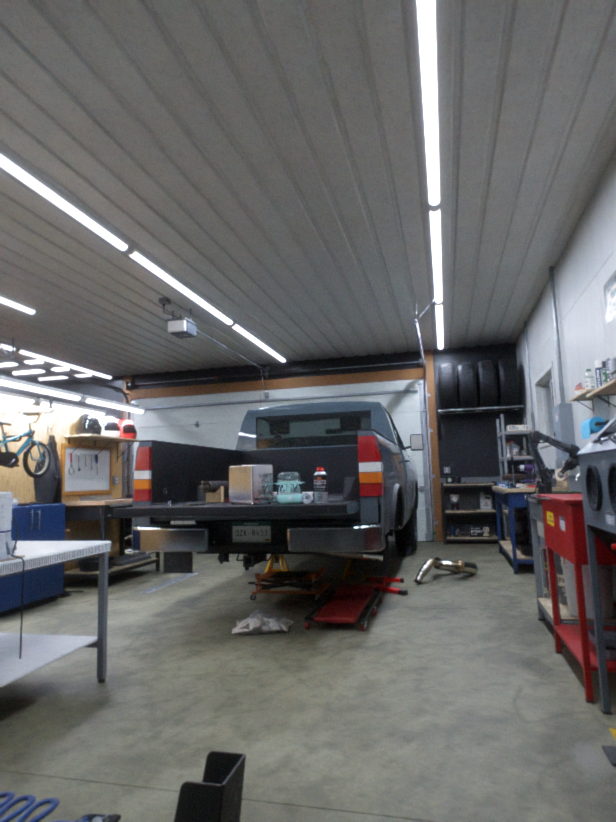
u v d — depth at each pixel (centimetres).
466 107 323.7
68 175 382.2
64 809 182.0
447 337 860.5
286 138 348.0
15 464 479.3
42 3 247.8
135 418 1057.2
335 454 605.0
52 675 312.1
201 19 257.5
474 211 451.7
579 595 259.9
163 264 543.8
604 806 175.0
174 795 188.3
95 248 500.8
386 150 366.8
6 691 289.5
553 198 434.1
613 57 287.9
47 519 507.2
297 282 601.9
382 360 961.2
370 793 186.1
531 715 242.3
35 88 298.0
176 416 1036.4
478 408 852.0
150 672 312.3
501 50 283.2
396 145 358.7
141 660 334.1
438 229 469.0
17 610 473.7
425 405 930.1
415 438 729.1
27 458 510.0
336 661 321.7
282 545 393.8
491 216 461.3
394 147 360.8
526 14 259.3
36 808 183.1
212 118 326.8
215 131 339.0
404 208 443.2
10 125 327.7
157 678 302.3
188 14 253.8
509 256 547.3
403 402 934.8
